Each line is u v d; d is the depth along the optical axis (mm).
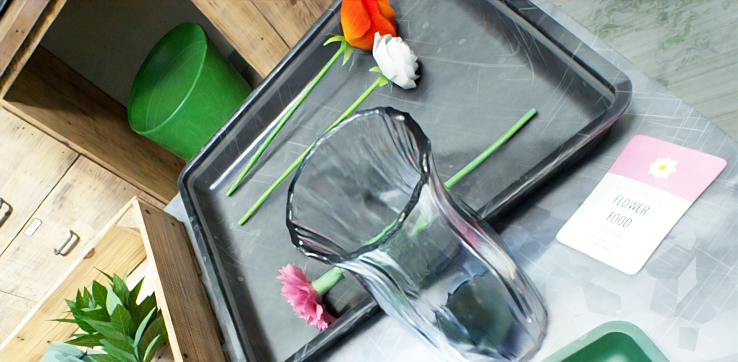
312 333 442
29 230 1724
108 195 1732
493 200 332
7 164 1516
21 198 1622
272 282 486
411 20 460
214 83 1682
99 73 1931
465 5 426
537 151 360
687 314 288
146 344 485
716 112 1090
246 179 547
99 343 498
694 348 283
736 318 275
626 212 314
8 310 1980
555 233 343
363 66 482
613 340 289
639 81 334
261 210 520
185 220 603
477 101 399
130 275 630
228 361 493
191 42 1837
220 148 546
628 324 277
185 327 466
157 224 542
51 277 1928
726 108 1081
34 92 1551
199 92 1652
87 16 1766
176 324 457
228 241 537
